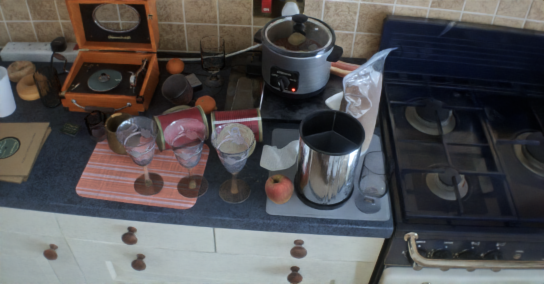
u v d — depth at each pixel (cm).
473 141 125.0
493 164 119.0
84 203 105.6
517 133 127.7
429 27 131.5
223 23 140.4
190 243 117.0
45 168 112.7
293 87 123.5
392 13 134.1
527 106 136.3
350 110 107.3
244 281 128.2
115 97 121.8
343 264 119.1
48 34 146.0
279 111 126.0
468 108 127.8
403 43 136.0
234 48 146.2
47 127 121.3
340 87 133.7
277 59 120.6
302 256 110.6
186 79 124.2
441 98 137.5
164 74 139.7
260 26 140.5
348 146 97.3
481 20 132.6
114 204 105.7
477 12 131.0
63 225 116.4
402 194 108.9
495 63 137.7
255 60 136.1
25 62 139.5
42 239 122.1
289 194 103.7
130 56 131.6
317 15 136.4
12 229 120.3
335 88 133.4
